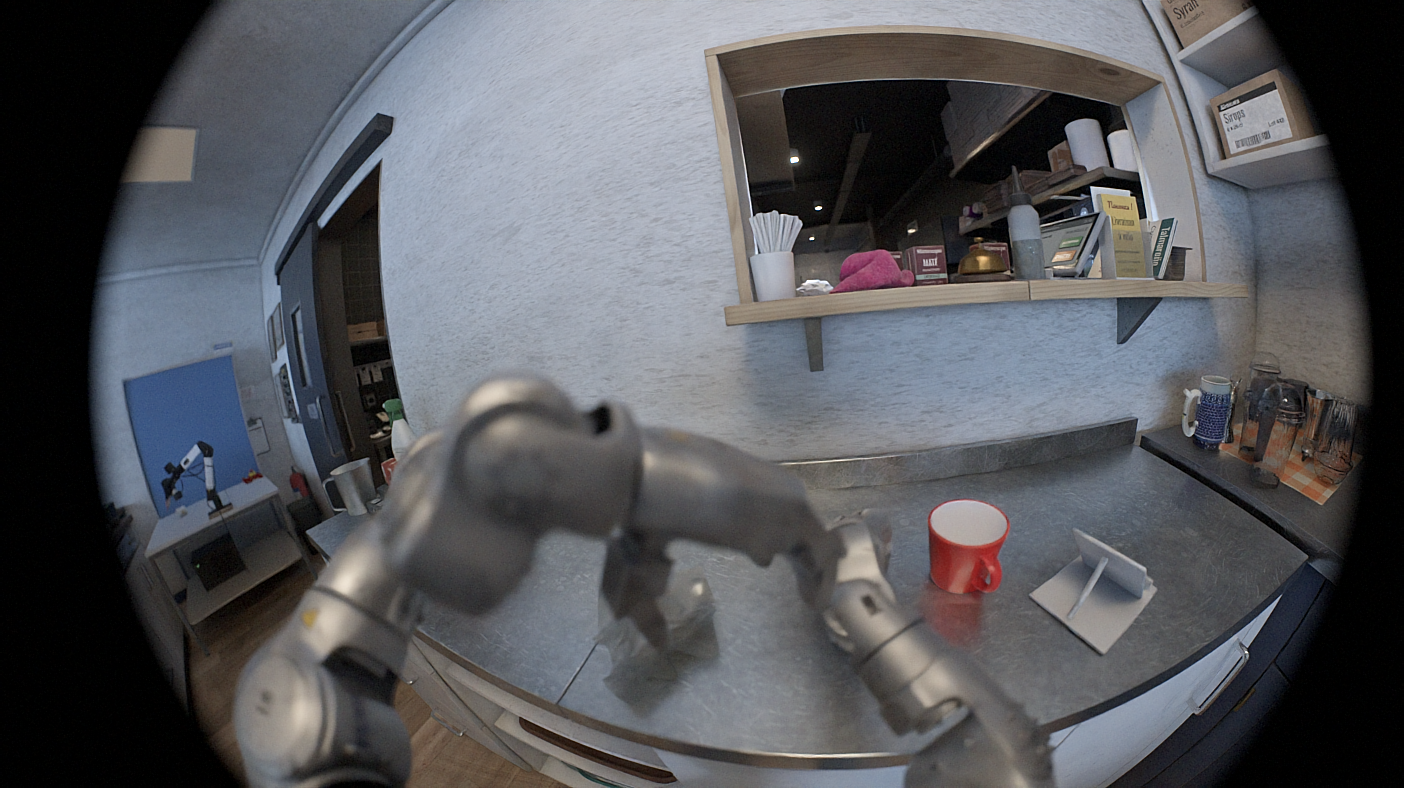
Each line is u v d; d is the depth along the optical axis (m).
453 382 0.825
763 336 0.623
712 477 0.130
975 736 0.091
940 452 0.576
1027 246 0.392
